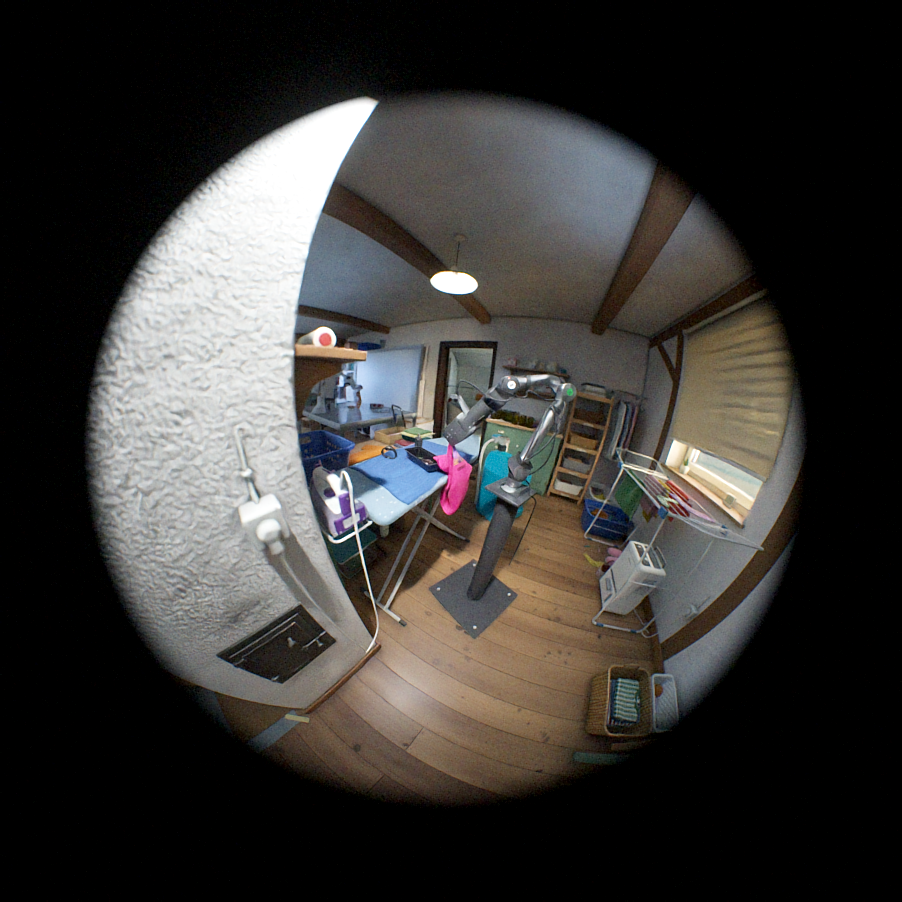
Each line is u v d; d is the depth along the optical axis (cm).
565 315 185.5
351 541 108.9
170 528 8.0
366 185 39.4
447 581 112.0
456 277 102.0
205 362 10.7
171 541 7.8
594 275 92.5
